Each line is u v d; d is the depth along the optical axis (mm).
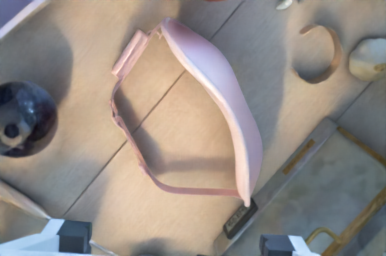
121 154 572
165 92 558
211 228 613
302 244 178
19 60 528
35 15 517
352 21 562
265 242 178
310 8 552
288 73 570
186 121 570
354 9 559
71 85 542
